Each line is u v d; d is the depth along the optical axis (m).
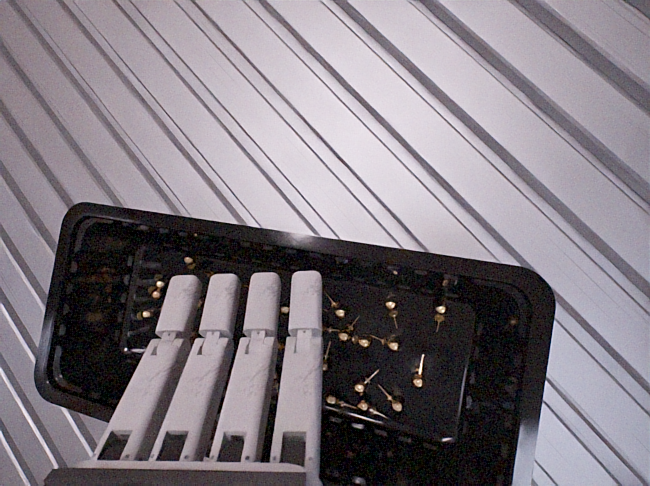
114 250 0.232
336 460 0.172
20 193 0.289
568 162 0.182
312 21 0.219
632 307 0.173
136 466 0.101
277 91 0.225
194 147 0.240
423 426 0.193
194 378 0.133
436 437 0.191
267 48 0.227
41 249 0.271
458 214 0.206
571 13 0.183
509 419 0.149
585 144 0.187
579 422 0.188
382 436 0.193
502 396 0.158
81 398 0.199
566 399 0.180
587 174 0.179
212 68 0.237
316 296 0.155
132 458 0.113
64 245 0.209
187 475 0.094
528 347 0.145
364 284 0.205
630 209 0.174
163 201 0.245
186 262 0.221
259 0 0.237
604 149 0.179
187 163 0.240
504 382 0.155
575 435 0.179
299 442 0.114
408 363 0.197
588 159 0.190
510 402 0.152
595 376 0.176
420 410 0.194
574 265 0.180
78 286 0.215
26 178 0.277
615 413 0.174
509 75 0.196
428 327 0.196
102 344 0.233
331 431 0.193
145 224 0.196
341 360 0.207
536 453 0.182
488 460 0.159
